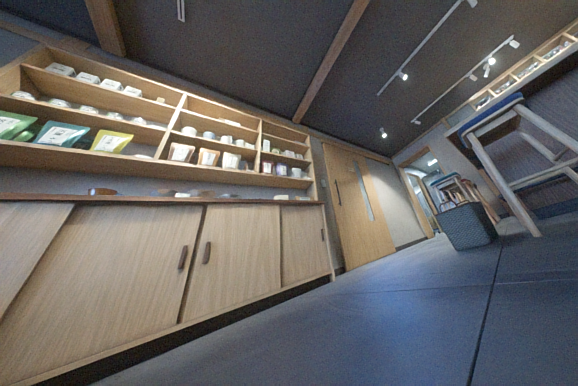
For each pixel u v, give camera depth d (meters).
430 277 0.563
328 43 1.721
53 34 1.154
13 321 0.527
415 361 0.208
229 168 1.305
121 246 0.733
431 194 4.999
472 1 1.648
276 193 1.664
